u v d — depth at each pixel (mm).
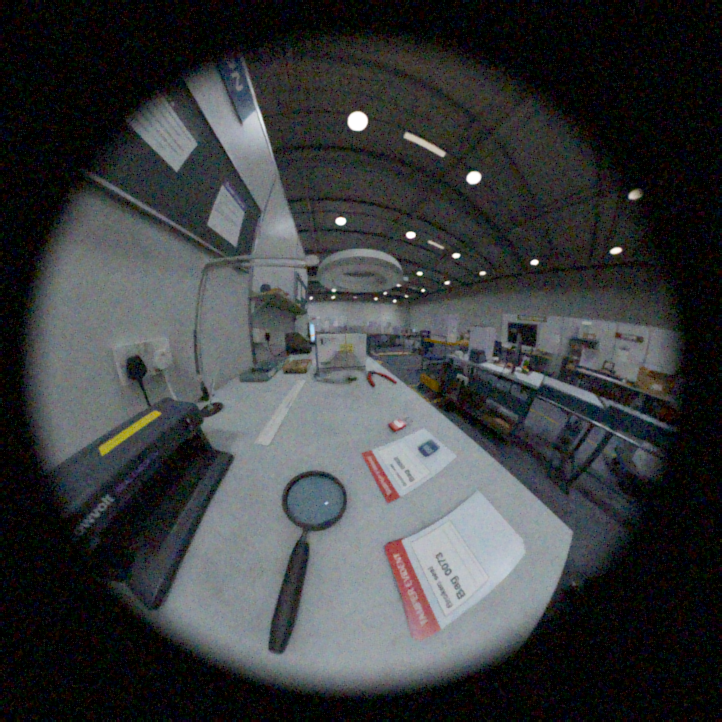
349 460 164
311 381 466
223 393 314
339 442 201
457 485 92
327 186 2865
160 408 51
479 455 121
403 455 164
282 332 1200
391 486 116
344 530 65
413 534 53
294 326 1627
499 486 59
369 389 406
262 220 444
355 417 271
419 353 4968
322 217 5238
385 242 8193
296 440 196
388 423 247
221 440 147
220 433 161
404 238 7234
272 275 831
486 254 5424
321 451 179
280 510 76
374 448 186
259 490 92
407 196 3210
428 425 225
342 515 80
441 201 2836
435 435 195
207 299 278
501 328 3860
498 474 75
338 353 570
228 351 444
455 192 1533
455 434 184
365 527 68
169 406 63
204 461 83
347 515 83
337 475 137
